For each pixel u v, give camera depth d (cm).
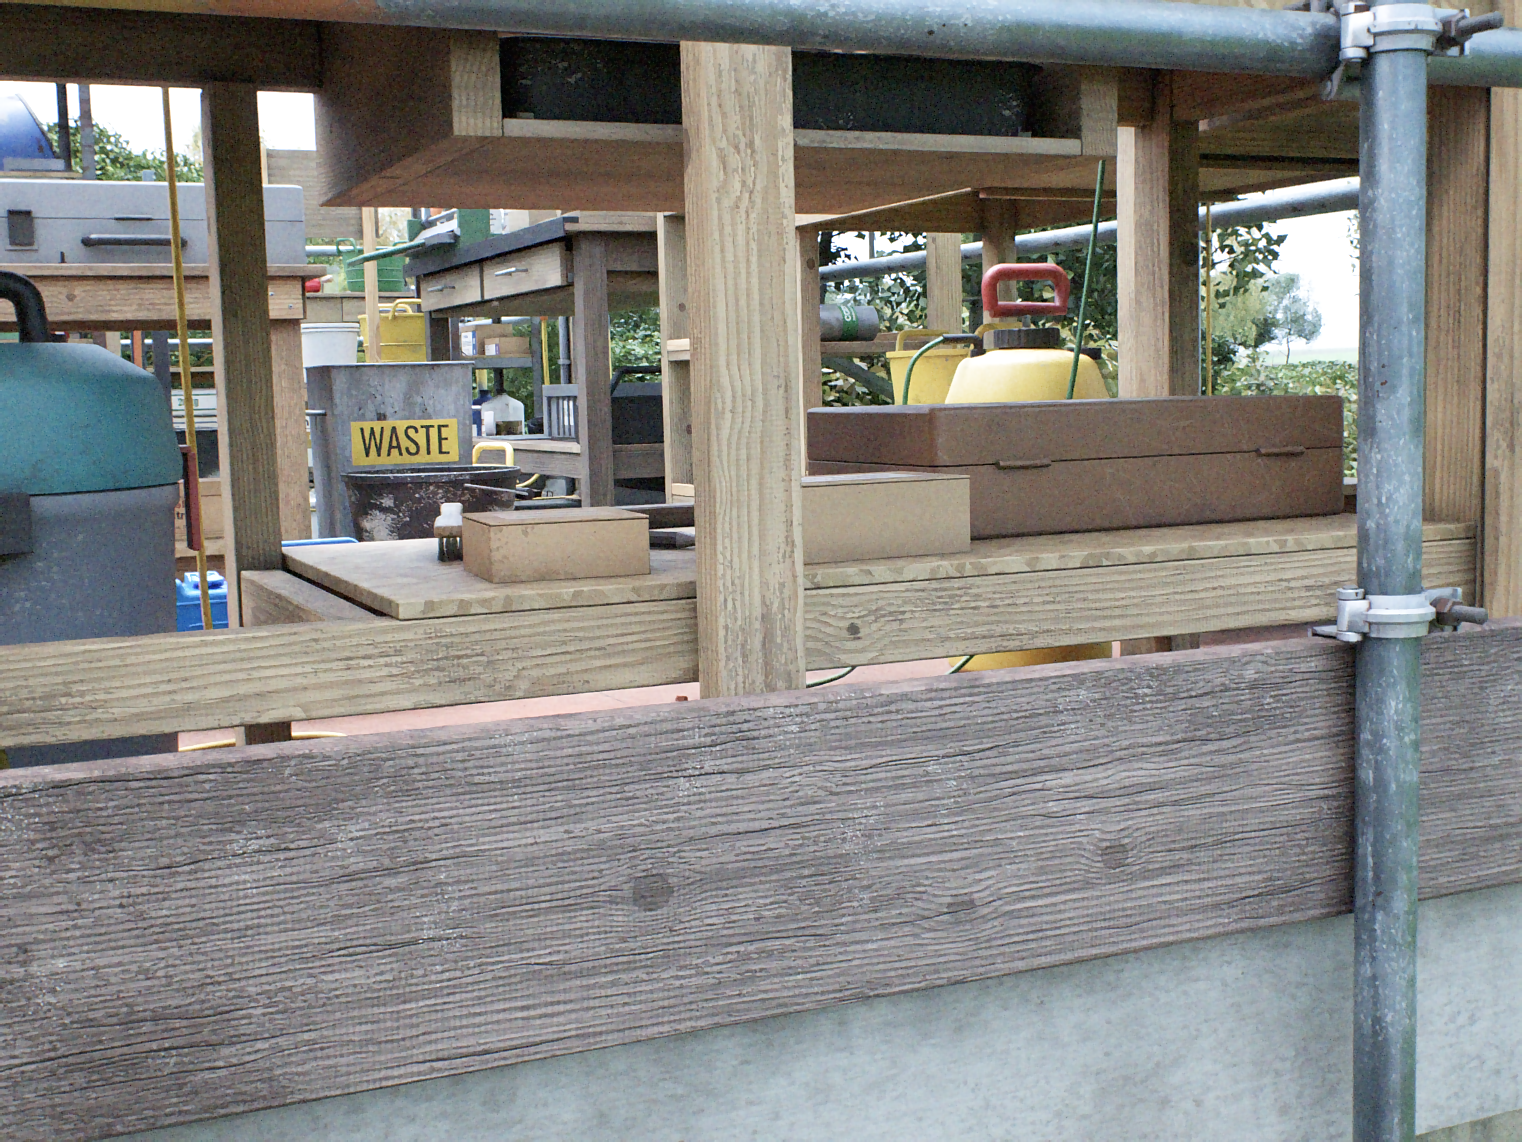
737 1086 130.3
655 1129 127.9
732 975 125.1
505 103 149.3
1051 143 163.6
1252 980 148.9
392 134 159.6
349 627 137.4
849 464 191.4
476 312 598.6
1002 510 179.1
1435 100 184.5
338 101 179.1
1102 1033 143.1
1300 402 194.0
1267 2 164.4
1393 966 143.8
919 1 125.8
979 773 132.0
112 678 130.7
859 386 4295.7
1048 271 245.5
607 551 152.6
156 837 108.7
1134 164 231.0
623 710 122.6
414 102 151.8
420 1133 120.9
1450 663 149.9
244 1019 111.7
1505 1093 161.8
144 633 149.8
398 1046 115.9
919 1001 135.9
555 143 147.5
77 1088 108.0
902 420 180.7
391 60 158.2
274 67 183.2
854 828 128.1
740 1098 130.4
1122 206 251.4
